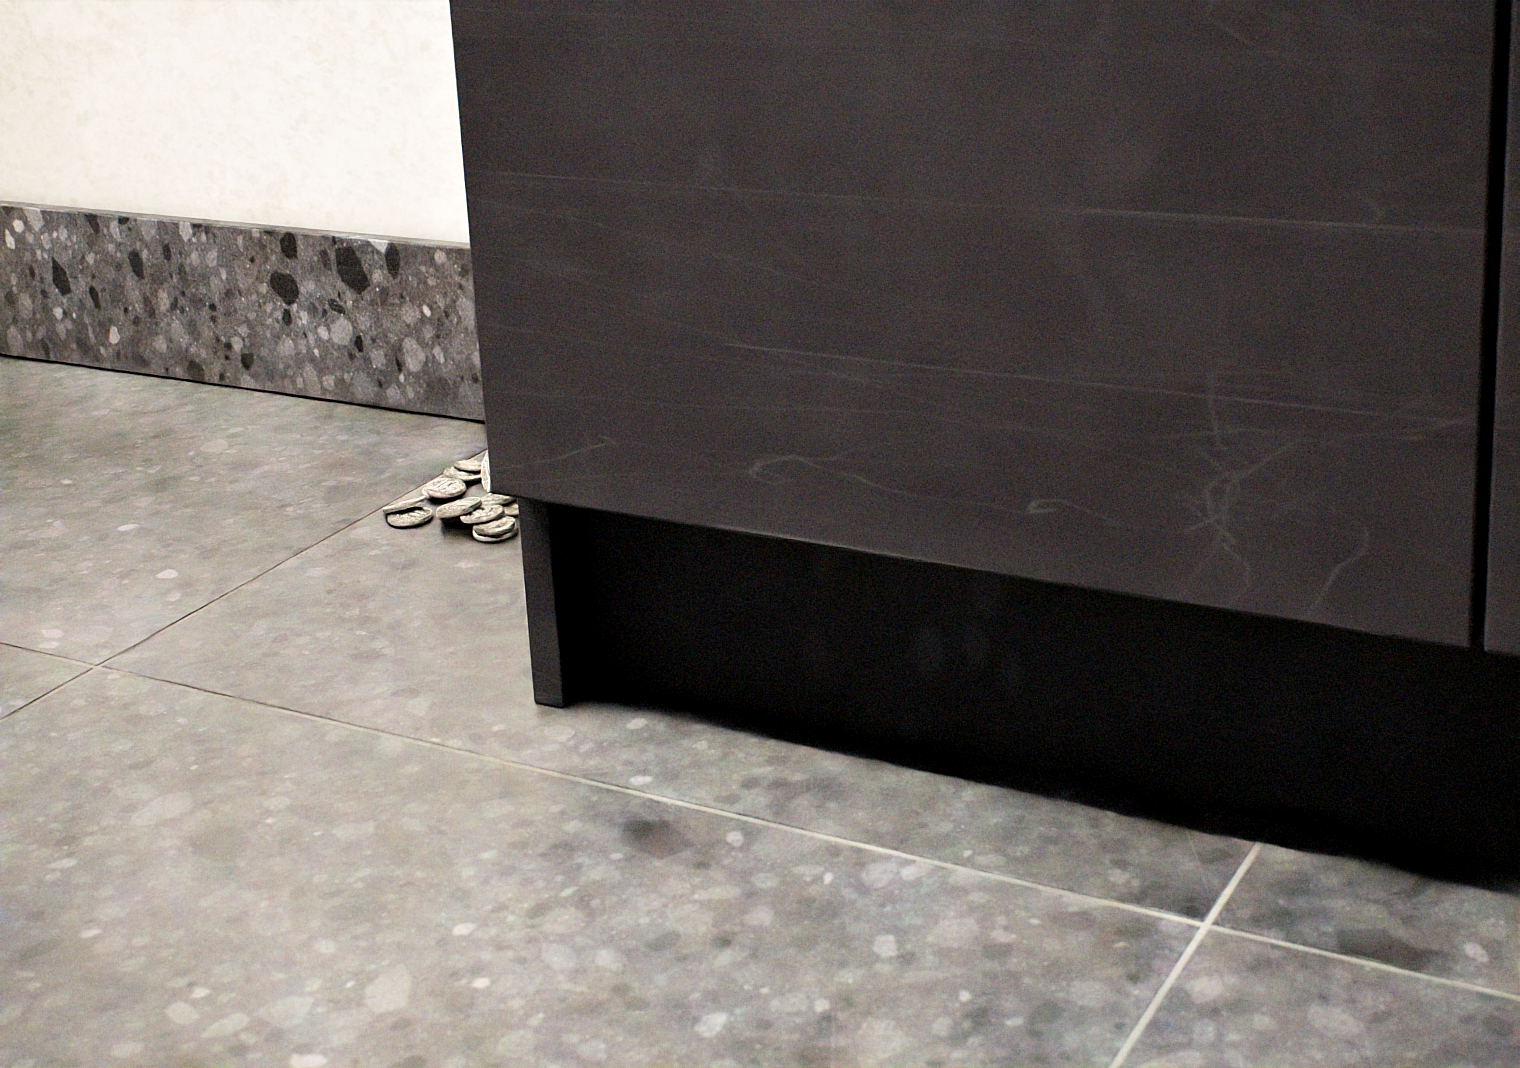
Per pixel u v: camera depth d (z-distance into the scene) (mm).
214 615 1181
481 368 993
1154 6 791
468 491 1334
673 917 869
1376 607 808
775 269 901
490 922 874
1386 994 790
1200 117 793
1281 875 870
